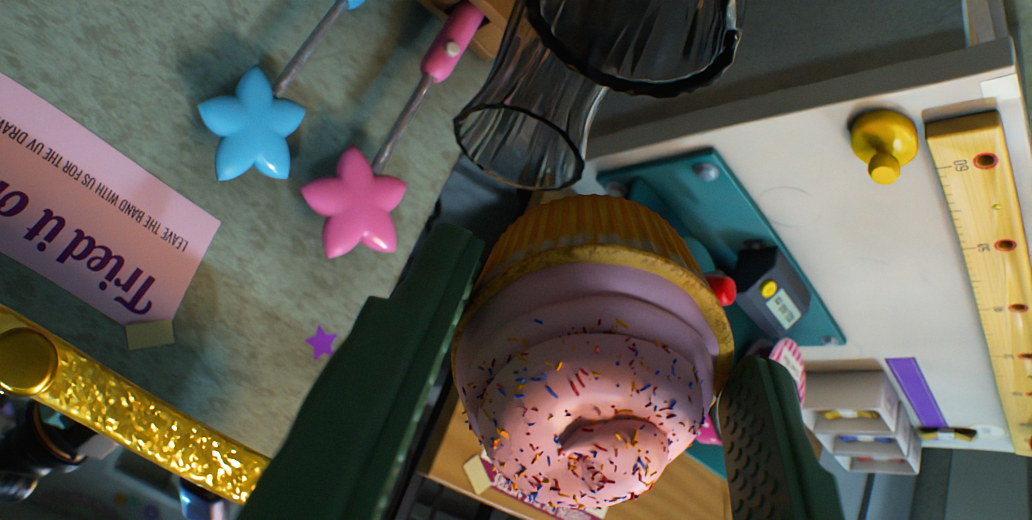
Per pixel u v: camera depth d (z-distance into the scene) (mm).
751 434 120
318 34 370
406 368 90
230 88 364
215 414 345
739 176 482
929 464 1584
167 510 242
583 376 114
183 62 342
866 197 437
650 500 635
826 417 758
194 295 343
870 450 784
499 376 121
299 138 396
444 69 427
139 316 318
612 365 114
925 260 466
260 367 368
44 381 185
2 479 199
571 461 124
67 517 212
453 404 489
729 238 549
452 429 481
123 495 229
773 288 528
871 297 549
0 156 268
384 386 84
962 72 308
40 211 281
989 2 941
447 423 481
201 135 351
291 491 65
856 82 368
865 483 1282
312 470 69
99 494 222
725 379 138
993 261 405
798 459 105
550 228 135
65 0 292
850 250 502
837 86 379
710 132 452
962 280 465
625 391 115
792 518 93
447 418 485
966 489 1468
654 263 122
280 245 384
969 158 336
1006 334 476
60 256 288
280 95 353
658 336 119
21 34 277
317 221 402
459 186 715
